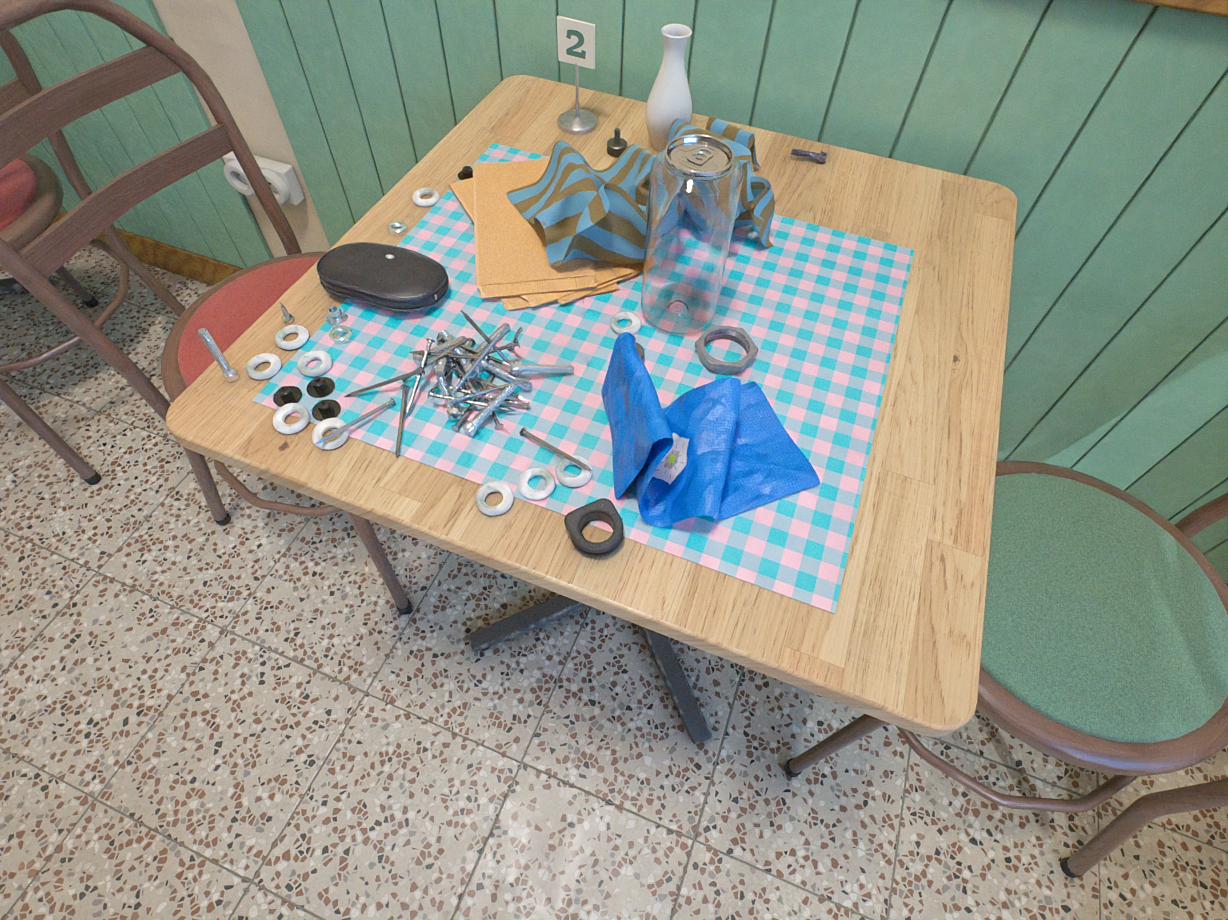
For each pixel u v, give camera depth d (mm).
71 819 1042
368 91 1097
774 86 857
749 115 897
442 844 1037
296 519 1356
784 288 687
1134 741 710
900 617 486
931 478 557
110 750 1100
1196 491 1088
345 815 1056
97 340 913
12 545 1306
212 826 1042
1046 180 822
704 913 995
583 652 1216
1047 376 1029
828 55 807
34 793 1062
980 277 707
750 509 534
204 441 559
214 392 589
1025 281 928
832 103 846
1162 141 748
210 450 558
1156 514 875
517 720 1145
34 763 1086
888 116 833
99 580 1270
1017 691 732
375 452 557
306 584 1277
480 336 636
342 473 544
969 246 736
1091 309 924
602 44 897
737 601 490
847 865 1035
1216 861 1052
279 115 1211
